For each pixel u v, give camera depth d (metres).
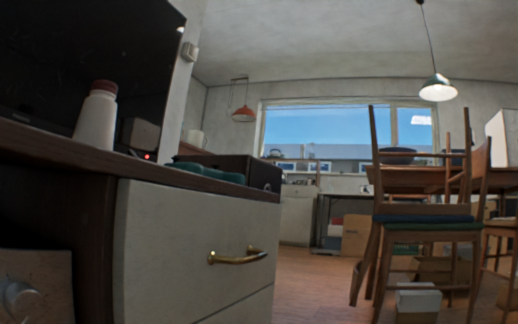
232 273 0.455
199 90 5.103
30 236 0.256
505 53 2.807
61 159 0.198
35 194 0.310
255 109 4.907
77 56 0.446
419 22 2.764
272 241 0.625
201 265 0.373
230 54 4.077
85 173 0.274
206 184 0.405
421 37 3.043
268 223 0.601
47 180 0.302
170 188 0.319
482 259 1.157
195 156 0.835
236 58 4.190
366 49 3.569
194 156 0.837
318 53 3.848
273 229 0.630
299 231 3.869
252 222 0.527
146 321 0.265
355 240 3.056
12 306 0.149
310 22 3.147
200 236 0.374
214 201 0.407
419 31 2.933
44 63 0.381
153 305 0.280
